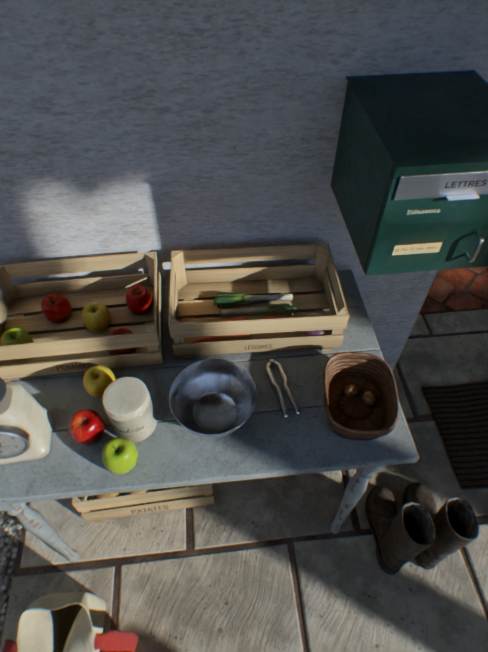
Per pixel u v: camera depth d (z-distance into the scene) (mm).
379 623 1488
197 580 1568
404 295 1607
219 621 1494
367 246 983
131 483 1022
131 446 1010
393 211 883
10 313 1316
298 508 1715
